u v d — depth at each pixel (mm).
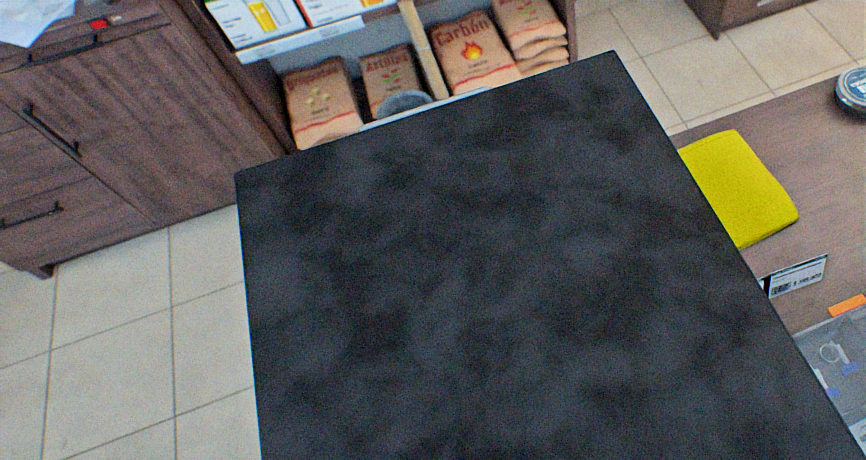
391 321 443
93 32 1519
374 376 421
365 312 448
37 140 1690
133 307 2058
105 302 2075
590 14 2707
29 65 1482
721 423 391
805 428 386
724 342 419
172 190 2012
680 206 480
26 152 1706
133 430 1834
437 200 498
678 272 450
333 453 396
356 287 459
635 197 488
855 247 718
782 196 751
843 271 703
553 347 425
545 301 444
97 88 1637
